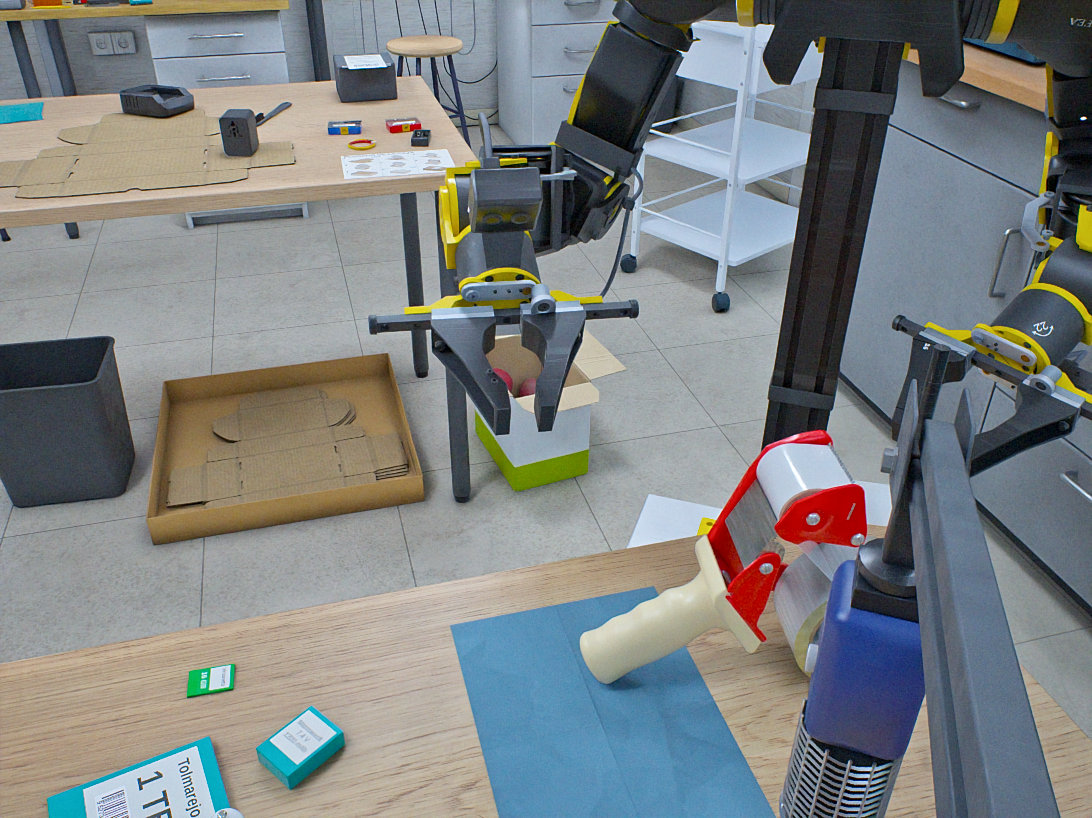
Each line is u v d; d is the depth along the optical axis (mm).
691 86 4283
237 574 1846
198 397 2377
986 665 169
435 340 610
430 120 1861
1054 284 716
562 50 3753
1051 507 1728
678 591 646
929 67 715
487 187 565
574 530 1964
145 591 1805
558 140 867
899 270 2068
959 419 329
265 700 664
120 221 3408
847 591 369
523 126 4020
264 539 1935
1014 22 700
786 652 705
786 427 945
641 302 2873
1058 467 1697
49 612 1756
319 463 2132
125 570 1854
